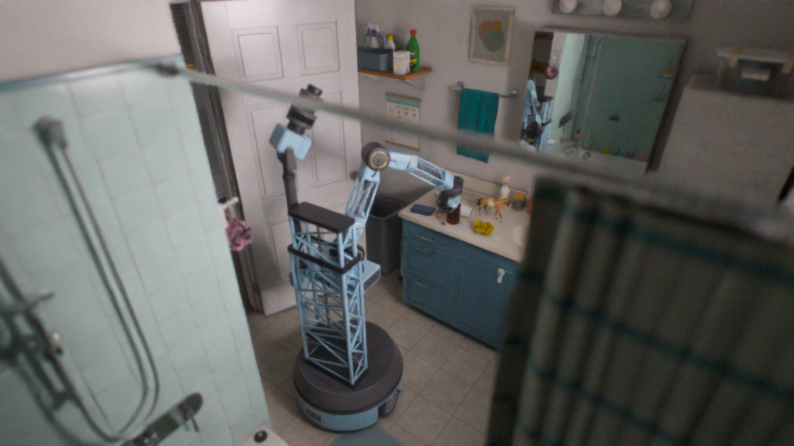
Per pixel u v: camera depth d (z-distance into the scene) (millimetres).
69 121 1024
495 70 2558
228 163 2580
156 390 1378
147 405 1430
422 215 2693
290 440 2317
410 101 3006
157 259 1305
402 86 3003
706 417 619
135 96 1122
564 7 2086
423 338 2936
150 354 1326
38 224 1035
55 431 1214
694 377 602
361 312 2121
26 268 1042
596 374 698
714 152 1754
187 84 1220
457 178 2195
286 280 3076
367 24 2841
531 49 2387
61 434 1230
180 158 1268
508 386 894
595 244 614
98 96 1056
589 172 583
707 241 521
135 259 1250
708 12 1881
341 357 2384
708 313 556
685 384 613
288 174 1934
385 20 2871
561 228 648
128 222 1203
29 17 918
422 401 2518
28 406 1138
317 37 2458
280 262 2978
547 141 2392
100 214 1139
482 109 2597
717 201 502
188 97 1234
